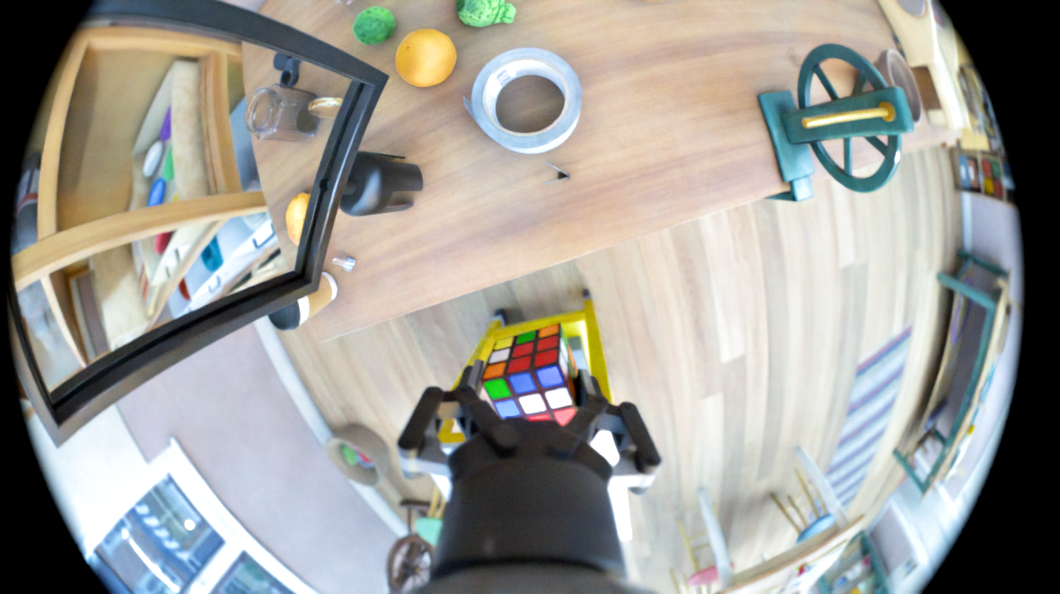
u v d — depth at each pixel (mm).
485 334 1056
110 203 362
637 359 1230
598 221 346
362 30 273
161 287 498
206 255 799
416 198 372
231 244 677
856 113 104
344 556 1289
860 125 135
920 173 628
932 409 700
